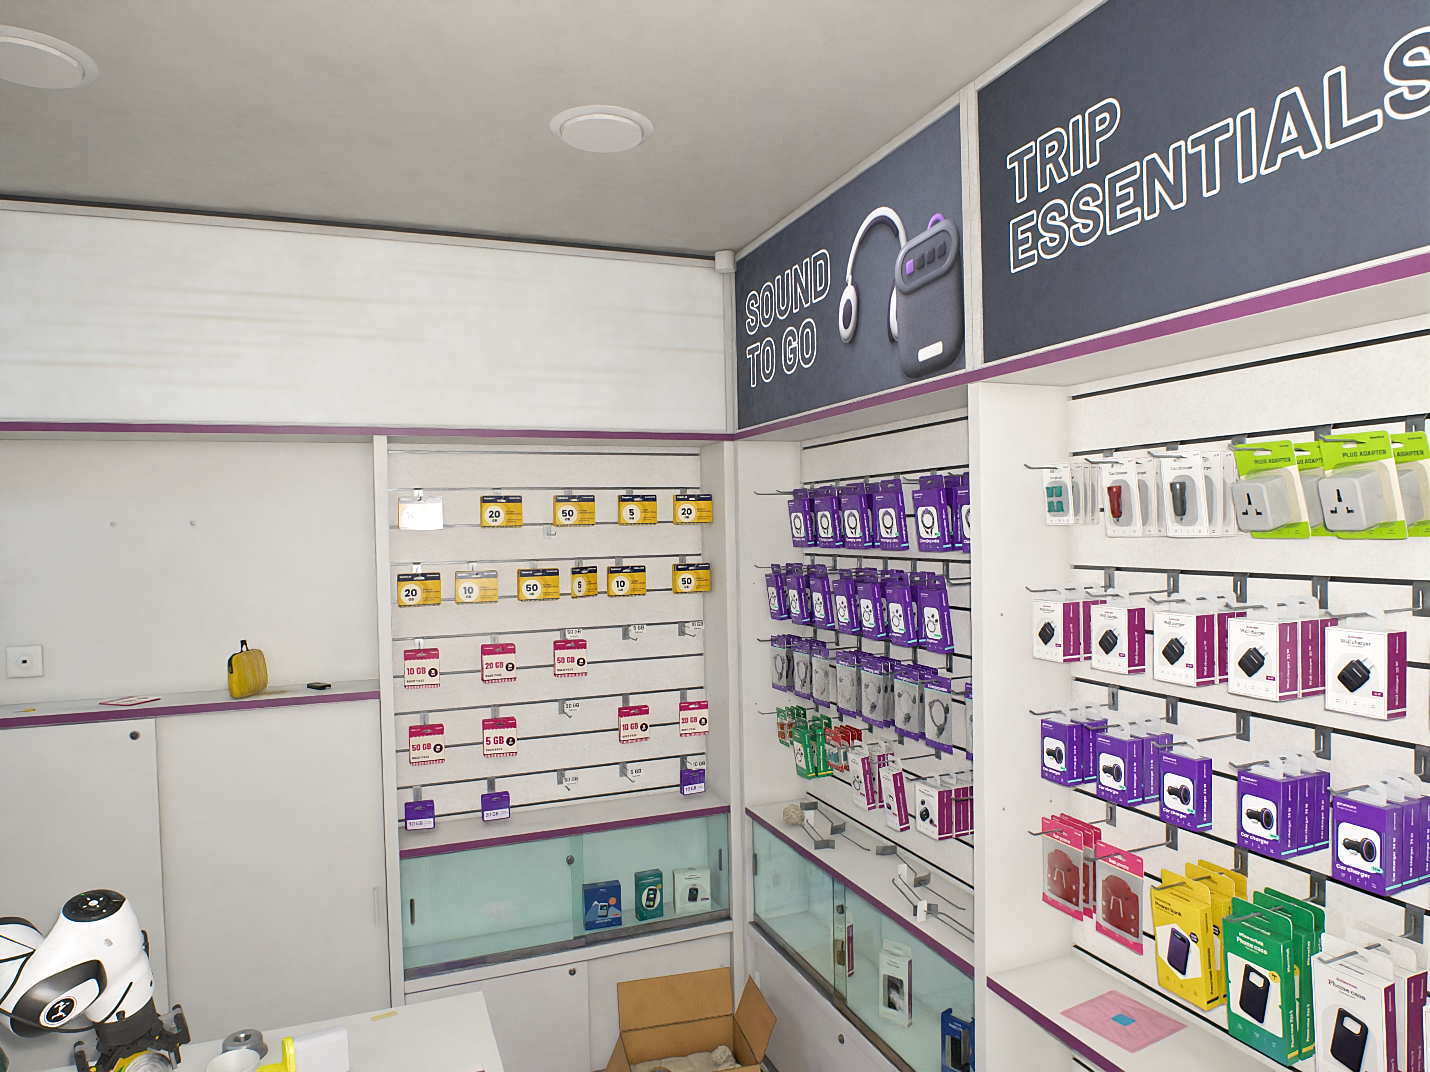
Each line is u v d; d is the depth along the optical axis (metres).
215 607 2.582
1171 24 1.329
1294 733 1.405
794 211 2.486
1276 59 1.176
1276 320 1.249
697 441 2.914
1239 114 1.231
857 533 2.380
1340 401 1.325
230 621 2.597
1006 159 1.684
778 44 1.636
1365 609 1.298
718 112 1.907
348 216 2.480
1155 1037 1.547
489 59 1.665
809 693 2.690
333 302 2.494
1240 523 1.318
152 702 2.401
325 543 2.689
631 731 2.935
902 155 2.004
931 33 1.605
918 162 1.948
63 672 2.443
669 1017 2.760
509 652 2.791
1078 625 1.677
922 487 2.119
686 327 2.877
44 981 1.086
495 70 1.706
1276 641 1.272
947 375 1.862
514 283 2.677
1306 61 1.138
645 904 2.956
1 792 2.216
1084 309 1.514
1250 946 1.319
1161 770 1.467
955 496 2.050
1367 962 1.178
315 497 2.678
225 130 1.922
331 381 2.494
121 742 2.314
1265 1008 1.306
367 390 2.529
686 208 2.487
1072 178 1.530
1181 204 1.326
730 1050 2.773
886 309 2.083
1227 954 1.359
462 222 2.557
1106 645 1.567
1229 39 1.240
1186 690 1.595
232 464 2.595
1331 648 1.202
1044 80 1.583
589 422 2.764
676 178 2.269
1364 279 1.073
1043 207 1.597
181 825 2.383
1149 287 1.387
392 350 2.553
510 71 1.712
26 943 1.129
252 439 2.552
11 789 2.224
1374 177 1.066
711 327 2.908
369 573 2.736
